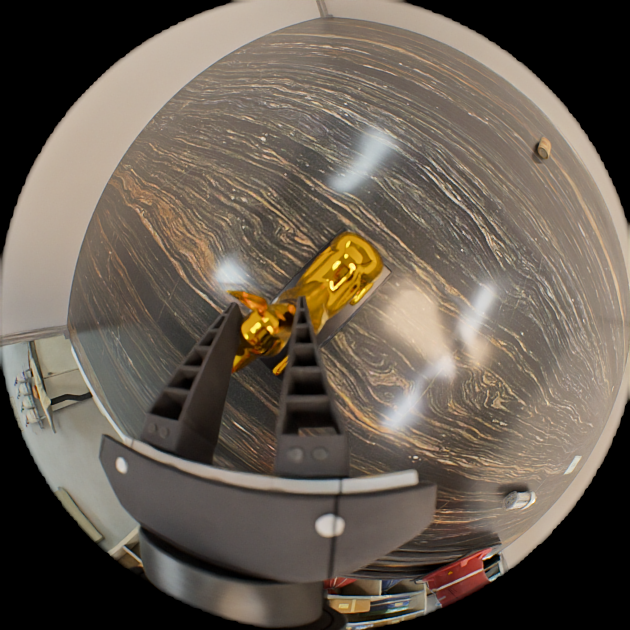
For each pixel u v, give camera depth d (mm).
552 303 177
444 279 201
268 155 217
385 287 209
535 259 179
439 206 196
